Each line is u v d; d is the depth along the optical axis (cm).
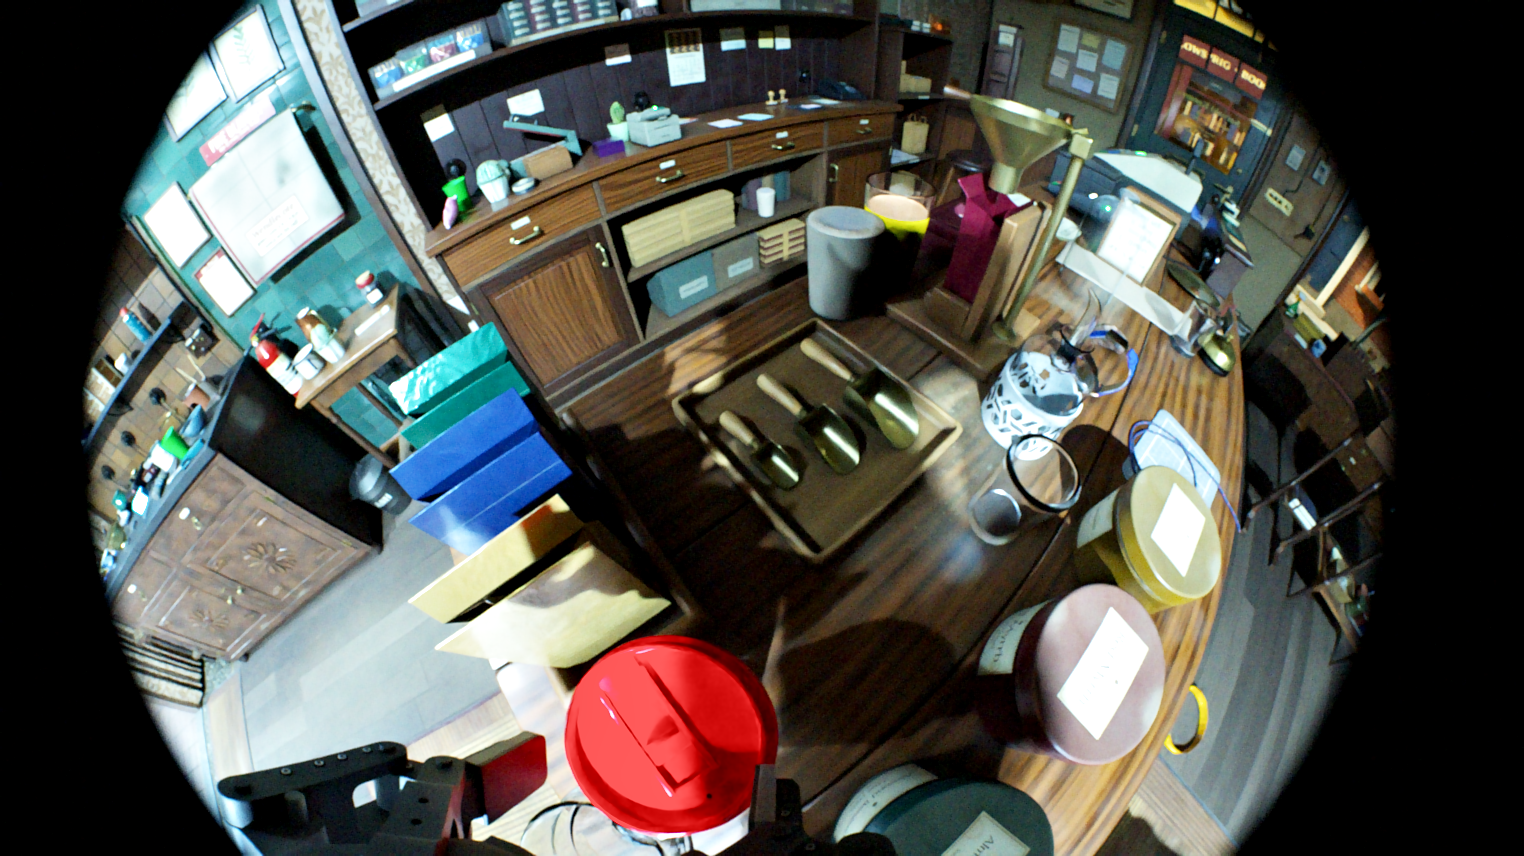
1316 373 85.6
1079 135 20.7
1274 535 83.8
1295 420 108.5
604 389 42.6
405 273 114.3
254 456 72.0
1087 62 144.0
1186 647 19.5
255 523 73.8
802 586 29.1
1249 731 44.9
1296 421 107.8
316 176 64.8
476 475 17.4
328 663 93.8
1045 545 28.4
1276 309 113.3
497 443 19.6
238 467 63.1
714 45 121.8
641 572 26.8
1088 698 14.7
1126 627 16.5
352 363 86.9
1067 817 14.6
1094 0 104.1
